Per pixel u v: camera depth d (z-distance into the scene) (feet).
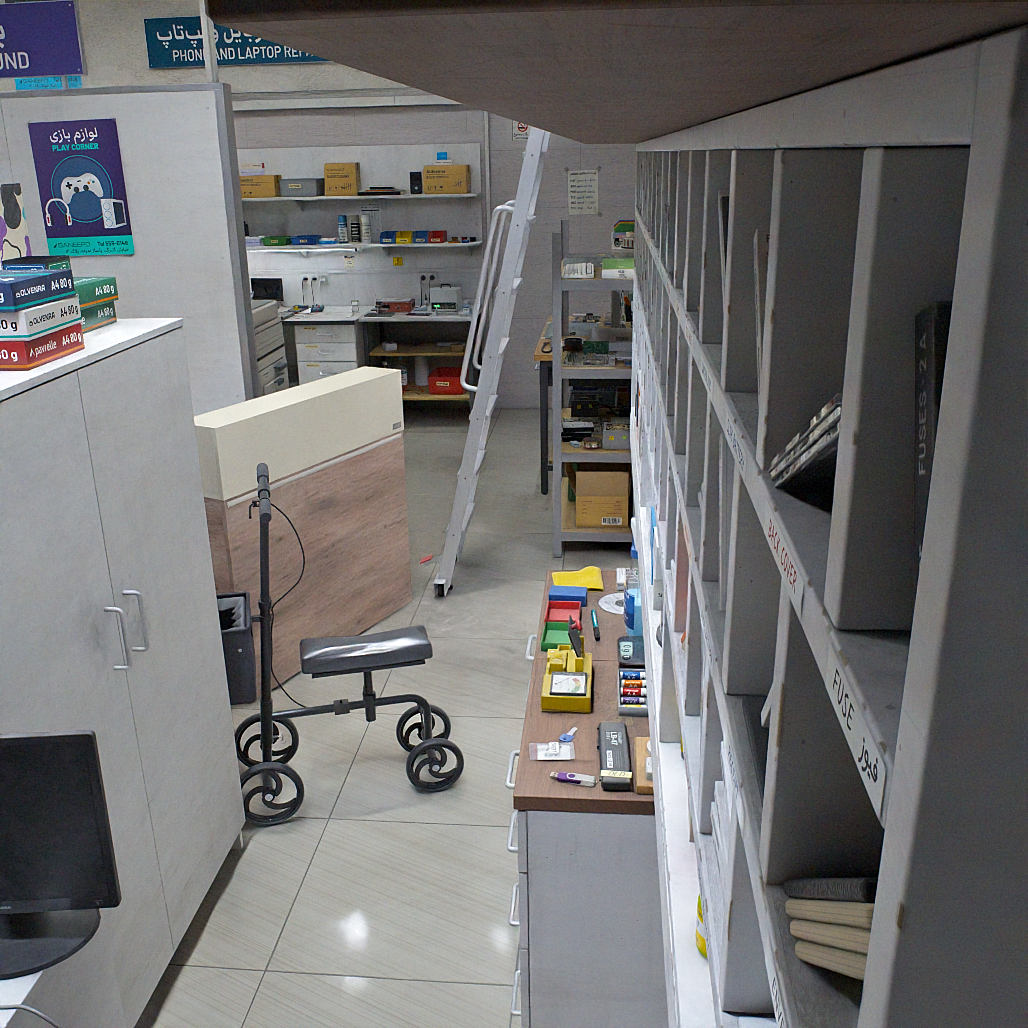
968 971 0.641
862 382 0.770
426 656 9.822
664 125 2.315
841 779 1.118
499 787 10.223
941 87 0.570
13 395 5.573
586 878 5.583
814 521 1.090
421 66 0.670
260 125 23.539
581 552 16.175
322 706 9.957
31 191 15.215
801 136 0.991
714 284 2.049
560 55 0.613
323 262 24.427
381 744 11.006
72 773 4.570
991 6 0.416
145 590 7.196
